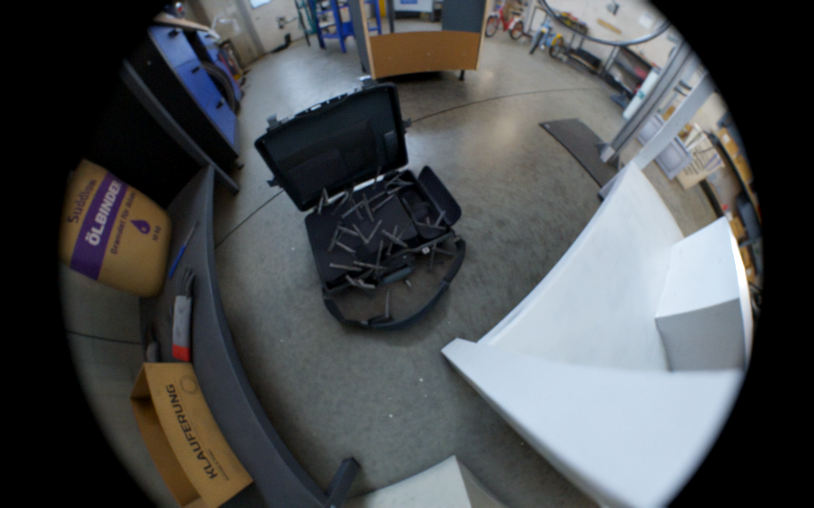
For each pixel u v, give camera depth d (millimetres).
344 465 318
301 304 490
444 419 389
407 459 353
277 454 201
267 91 1054
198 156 399
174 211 401
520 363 135
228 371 249
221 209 624
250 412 226
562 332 229
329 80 955
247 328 467
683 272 177
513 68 1026
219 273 528
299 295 498
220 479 112
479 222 550
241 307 488
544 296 247
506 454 339
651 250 260
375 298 491
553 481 275
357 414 397
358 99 362
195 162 486
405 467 344
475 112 740
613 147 579
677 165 532
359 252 468
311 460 343
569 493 237
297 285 507
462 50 637
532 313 241
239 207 616
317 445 362
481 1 377
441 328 463
